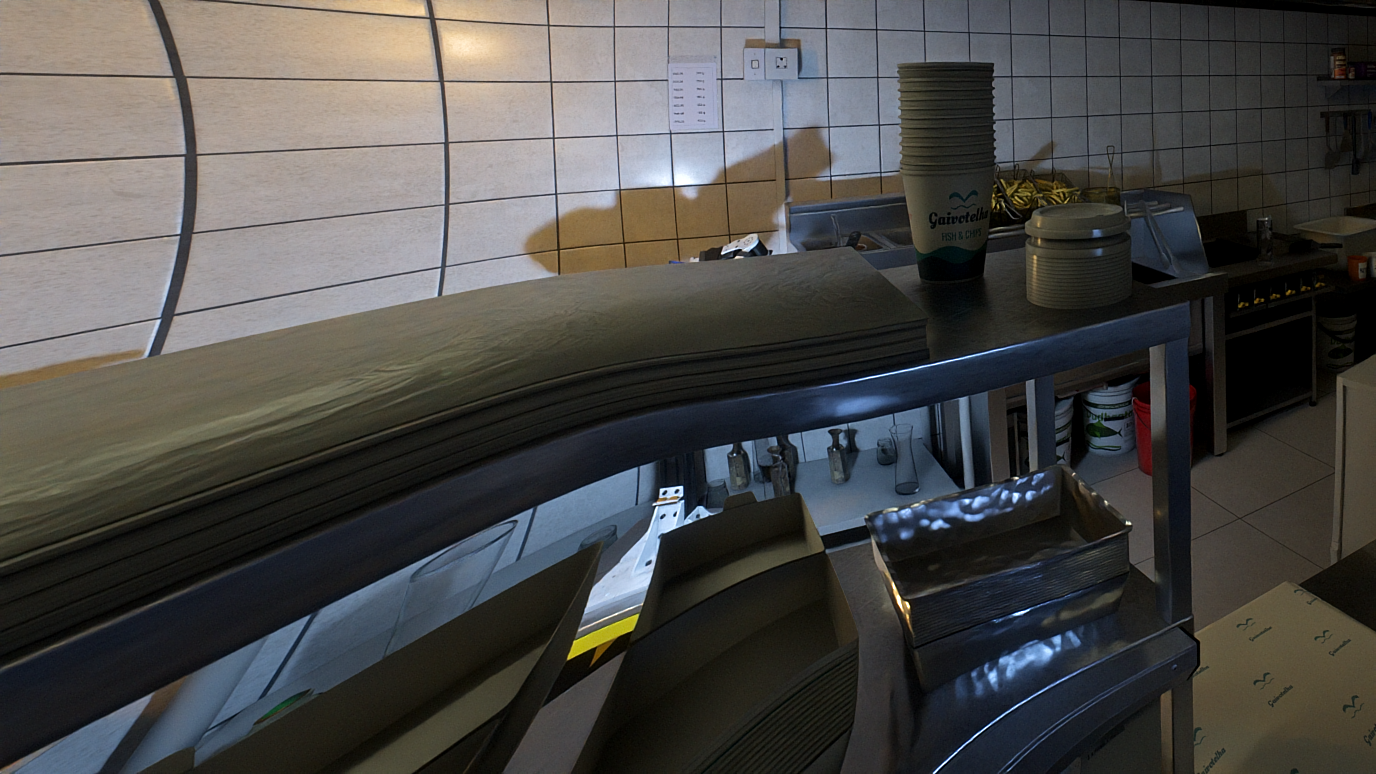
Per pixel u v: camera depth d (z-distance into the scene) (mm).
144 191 2047
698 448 381
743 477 2507
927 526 632
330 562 328
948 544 638
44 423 427
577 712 565
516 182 2244
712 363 396
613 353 379
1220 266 3542
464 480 336
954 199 651
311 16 2101
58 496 349
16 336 2031
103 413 423
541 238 2279
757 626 514
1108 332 548
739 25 2676
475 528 340
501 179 2227
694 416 380
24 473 377
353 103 2118
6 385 2036
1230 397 3770
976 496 663
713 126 2622
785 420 412
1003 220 3032
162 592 321
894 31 3031
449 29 2178
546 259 2287
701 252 1987
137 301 2057
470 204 2199
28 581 317
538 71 2270
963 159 653
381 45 2133
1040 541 654
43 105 2020
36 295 2031
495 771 499
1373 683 869
